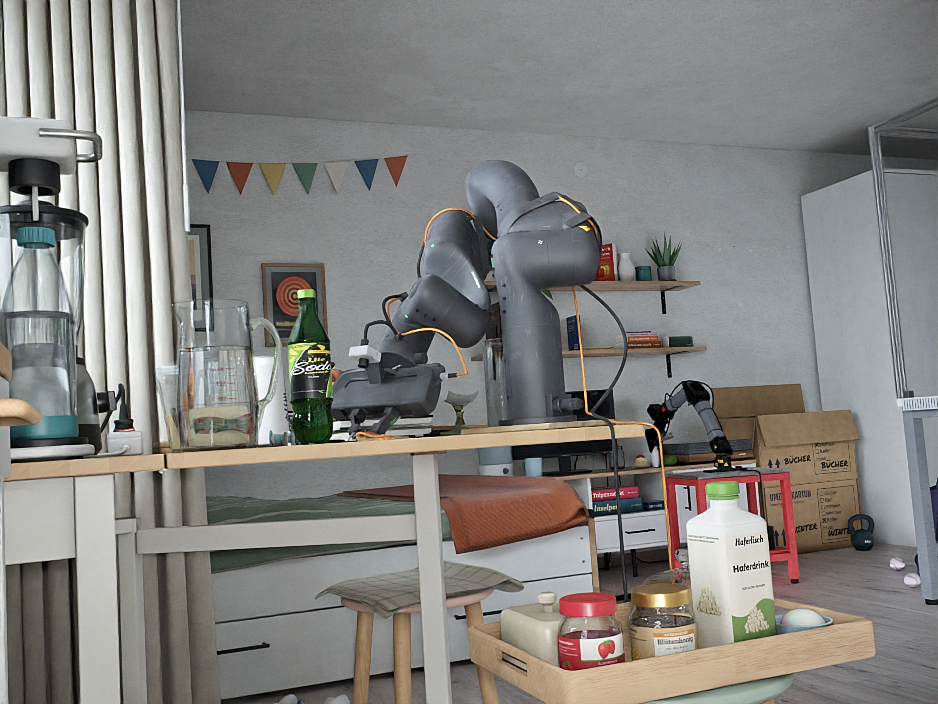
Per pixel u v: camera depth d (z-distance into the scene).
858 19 3.779
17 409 0.501
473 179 1.703
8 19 2.165
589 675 0.953
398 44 3.725
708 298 5.260
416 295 1.446
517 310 1.441
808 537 4.871
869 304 5.073
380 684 2.811
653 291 5.128
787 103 4.746
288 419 1.690
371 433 1.324
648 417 5.029
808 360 5.478
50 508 1.110
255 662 2.722
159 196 2.248
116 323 2.179
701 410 4.272
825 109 4.880
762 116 4.926
